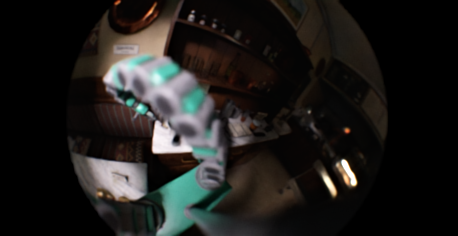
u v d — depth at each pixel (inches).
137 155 23.83
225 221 2.97
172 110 6.80
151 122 29.51
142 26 11.15
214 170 12.83
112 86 6.54
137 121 26.15
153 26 13.12
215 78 25.55
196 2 12.27
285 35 19.95
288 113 77.20
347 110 90.44
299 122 79.04
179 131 8.49
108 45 8.66
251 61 30.31
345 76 36.51
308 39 28.61
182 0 7.63
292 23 21.28
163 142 20.91
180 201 13.51
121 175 11.60
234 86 26.77
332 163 47.25
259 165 70.11
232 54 26.46
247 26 20.73
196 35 19.02
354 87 30.90
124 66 4.75
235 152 36.34
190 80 8.14
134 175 14.53
